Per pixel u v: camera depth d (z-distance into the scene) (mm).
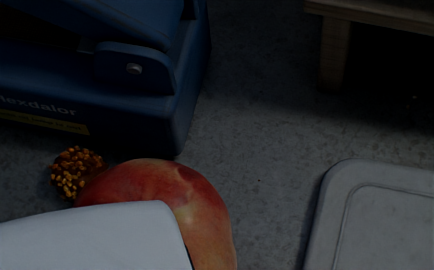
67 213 255
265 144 600
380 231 561
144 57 502
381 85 611
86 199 515
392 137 598
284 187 589
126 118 549
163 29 506
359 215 565
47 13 498
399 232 560
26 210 591
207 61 607
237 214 584
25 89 546
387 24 509
